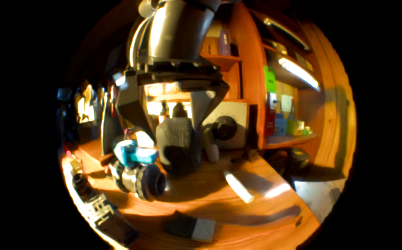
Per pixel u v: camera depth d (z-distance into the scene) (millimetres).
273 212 72
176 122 164
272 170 180
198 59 77
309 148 434
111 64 482
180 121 168
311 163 374
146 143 264
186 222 73
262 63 236
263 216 73
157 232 52
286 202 78
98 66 446
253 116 361
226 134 267
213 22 444
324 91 224
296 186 133
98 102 178
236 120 289
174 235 55
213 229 63
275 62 299
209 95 100
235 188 130
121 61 496
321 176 222
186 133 160
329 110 217
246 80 393
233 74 455
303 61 256
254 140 353
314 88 329
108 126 208
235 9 216
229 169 213
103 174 116
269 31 272
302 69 227
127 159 91
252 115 370
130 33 404
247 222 72
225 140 301
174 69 57
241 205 107
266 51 239
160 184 130
